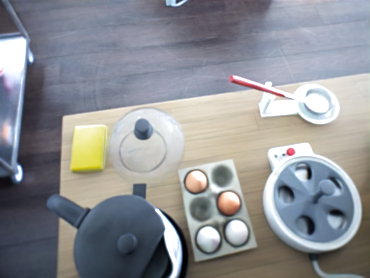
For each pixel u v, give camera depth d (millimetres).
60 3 2199
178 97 1845
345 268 622
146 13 2176
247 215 639
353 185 638
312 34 2125
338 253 636
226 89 1883
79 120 767
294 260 627
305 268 620
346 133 771
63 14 2147
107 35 2066
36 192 1547
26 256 1406
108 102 1814
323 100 807
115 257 422
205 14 2188
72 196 676
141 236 437
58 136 1699
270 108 783
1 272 1372
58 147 1668
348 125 782
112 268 416
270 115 784
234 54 2019
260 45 2063
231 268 616
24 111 1768
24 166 1611
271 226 636
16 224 1472
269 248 636
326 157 738
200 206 670
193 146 742
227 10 2214
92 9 2179
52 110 1777
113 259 421
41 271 1379
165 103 798
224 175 703
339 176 649
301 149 706
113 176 700
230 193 643
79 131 730
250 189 695
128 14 2166
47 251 1419
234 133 762
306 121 784
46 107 1785
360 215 609
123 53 1995
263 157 733
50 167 1612
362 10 2256
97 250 426
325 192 560
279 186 635
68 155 721
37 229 1464
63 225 646
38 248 1424
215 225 625
